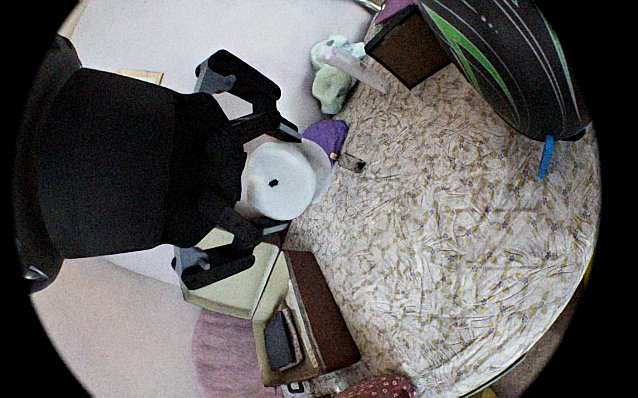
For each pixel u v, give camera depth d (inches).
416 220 10.67
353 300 13.81
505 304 3.03
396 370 6.75
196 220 2.99
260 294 25.50
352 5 18.88
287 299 21.78
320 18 19.58
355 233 16.42
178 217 2.61
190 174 2.72
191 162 2.69
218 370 17.92
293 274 17.47
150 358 12.41
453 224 7.94
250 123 3.49
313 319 12.90
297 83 24.47
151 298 25.50
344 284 15.64
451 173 8.67
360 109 19.82
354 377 9.30
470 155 7.35
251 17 16.82
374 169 15.96
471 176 7.25
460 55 3.29
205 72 2.55
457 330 4.99
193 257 3.21
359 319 12.28
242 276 26.14
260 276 26.49
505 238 4.49
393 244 12.05
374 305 11.58
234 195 3.82
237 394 14.36
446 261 7.69
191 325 26.21
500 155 5.30
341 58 12.47
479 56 2.33
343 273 16.39
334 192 21.56
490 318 3.48
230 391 14.45
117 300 17.60
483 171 6.43
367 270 13.64
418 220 10.52
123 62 11.30
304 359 16.36
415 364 5.91
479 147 6.72
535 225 2.77
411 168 11.93
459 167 8.15
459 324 5.08
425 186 10.49
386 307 10.51
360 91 20.41
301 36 20.71
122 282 22.55
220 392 13.33
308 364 15.24
